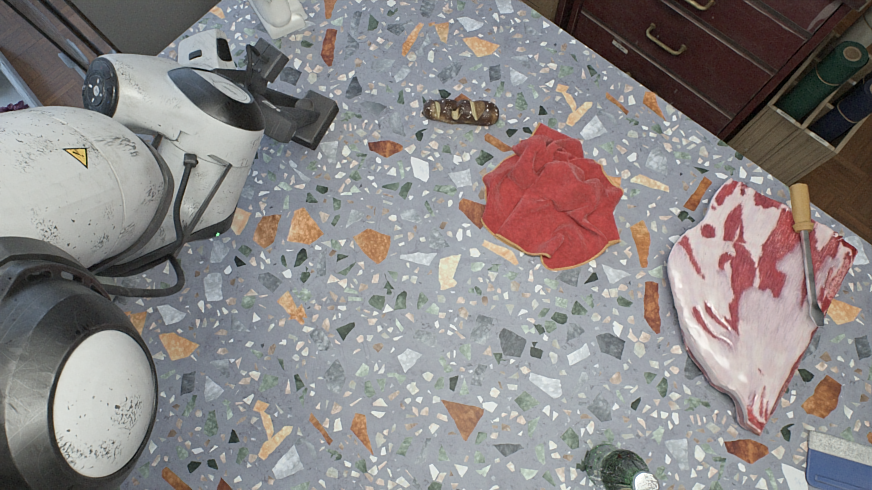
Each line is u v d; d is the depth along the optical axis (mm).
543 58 958
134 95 546
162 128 558
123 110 547
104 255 369
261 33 996
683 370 796
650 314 821
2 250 261
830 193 1655
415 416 791
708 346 744
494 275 848
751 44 1215
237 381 815
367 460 776
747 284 763
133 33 1450
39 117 335
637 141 905
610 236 841
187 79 567
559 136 906
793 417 771
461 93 944
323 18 1000
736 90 1343
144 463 787
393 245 868
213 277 864
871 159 1681
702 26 1281
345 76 962
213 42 675
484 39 974
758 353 735
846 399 776
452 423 786
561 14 1587
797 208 770
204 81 565
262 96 768
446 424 786
